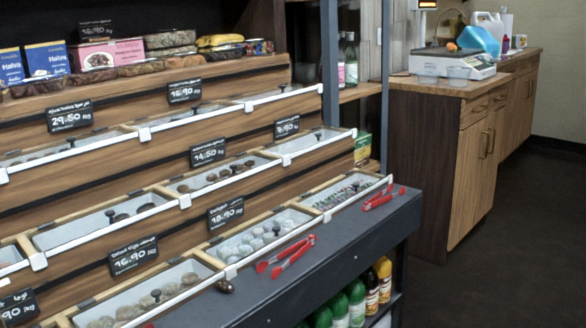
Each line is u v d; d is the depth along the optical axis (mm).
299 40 2135
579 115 3355
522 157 3419
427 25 3154
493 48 2461
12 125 924
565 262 2001
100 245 864
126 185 1041
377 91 1831
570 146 3477
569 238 2207
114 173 1010
